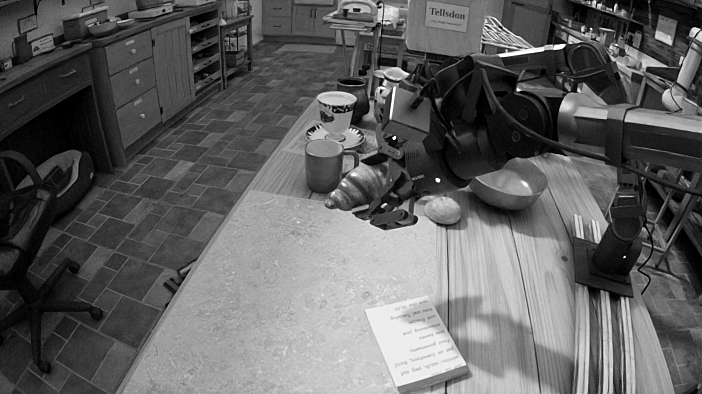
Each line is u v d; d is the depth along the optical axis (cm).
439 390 43.2
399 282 60.1
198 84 305.0
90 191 199.5
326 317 53.4
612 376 39.7
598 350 45.8
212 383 42.0
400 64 319.6
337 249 66.1
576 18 465.8
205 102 325.4
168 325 48.9
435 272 62.2
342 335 50.8
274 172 86.6
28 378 90.8
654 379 38.9
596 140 24.1
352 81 110.4
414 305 54.8
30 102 136.6
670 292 144.9
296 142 99.6
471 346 49.3
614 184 241.4
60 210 171.3
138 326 126.4
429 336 49.9
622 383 39.3
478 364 46.5
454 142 37.9
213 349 46.6
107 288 139.8
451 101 37.0
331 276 60.5
